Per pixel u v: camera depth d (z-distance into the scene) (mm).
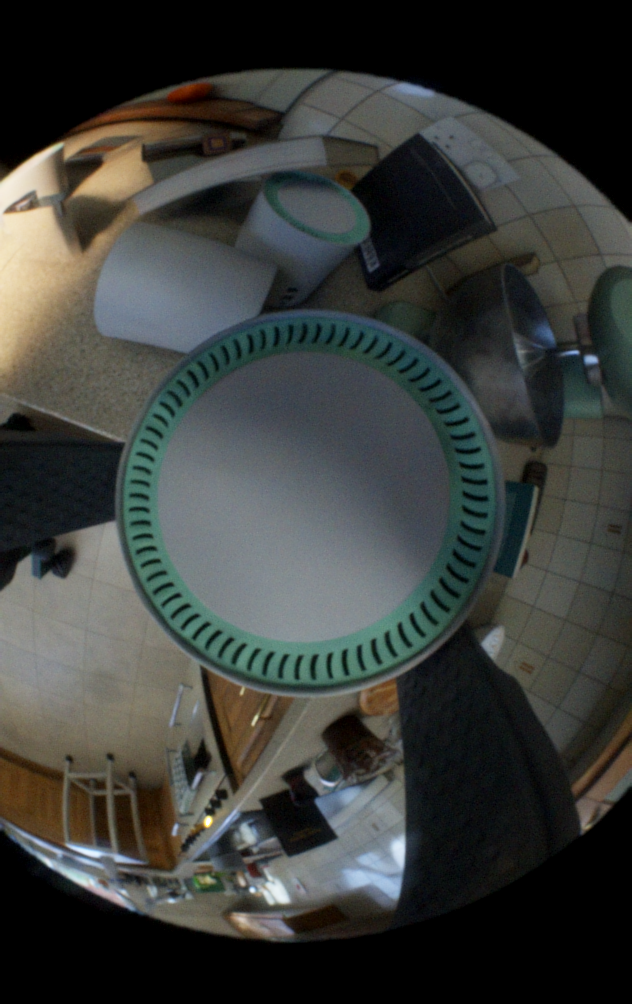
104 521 69
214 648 58
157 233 107
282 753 376
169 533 62
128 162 100
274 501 58
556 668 399
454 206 124
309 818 331
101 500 64
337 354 61
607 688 237
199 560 60
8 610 761
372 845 439
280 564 57
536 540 591
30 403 164
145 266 113
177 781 605
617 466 386
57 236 94
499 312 142
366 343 59
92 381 190
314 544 56
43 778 633
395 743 572
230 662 57
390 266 238
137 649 1083
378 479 56
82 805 645
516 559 228
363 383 58
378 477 56
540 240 174
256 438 60
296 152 72
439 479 54
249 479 60
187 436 63
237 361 65
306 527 57
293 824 317
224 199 185
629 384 78
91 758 980
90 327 175
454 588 52
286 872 520
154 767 1196
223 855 304
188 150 118
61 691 902
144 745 1149
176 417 66
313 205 125
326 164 78
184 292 133
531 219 145
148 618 1092
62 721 896
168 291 129
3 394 147
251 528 59
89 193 104
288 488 58
